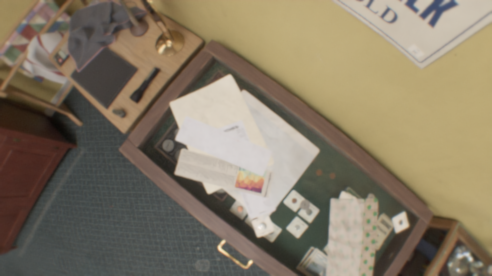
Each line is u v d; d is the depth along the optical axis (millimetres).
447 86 306
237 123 689
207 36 806
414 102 396
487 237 530
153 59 823
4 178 1065
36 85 1342
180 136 686
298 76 640
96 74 802
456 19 210
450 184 504
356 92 513
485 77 238
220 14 613
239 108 695
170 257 1484
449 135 384
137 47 832
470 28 204
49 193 1543
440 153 448
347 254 632
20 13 939
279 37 536
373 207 651
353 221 646
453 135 375
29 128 1164
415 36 278
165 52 817
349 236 640
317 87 620
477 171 386
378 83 432
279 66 663
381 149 647
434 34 251
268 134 684
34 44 920
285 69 655
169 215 1523
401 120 471
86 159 1579
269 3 448
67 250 1483
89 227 1510
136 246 1493
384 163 705
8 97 1179
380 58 374
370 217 648
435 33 249
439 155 456
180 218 1521
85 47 825
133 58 825
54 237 1496
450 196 545
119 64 806
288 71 654
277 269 625
